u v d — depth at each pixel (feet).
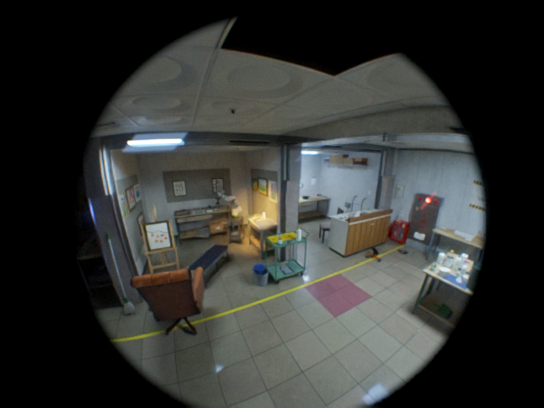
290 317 8.623
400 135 4.568
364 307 9.094
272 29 1.593
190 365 6.133
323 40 1.775
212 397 5.065
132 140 7.060
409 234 15.477
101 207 7.128
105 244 7.571
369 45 1.737
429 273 7.410
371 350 6.743
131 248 9.123
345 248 13.675
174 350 6.666
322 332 7.758
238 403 4.958
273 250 15.216
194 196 17.338
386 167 15.350
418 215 14.544
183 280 6.033
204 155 16.748
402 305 9.018
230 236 18.015
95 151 6.227
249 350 6.935
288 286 10.854
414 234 15.061
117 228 7.683
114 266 7.997
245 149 15.149
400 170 16.028
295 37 1.747
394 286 10.570
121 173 9.786
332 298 9.839
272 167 13.329
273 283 11.122
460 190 11.814
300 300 9.733
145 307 8.779
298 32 1.644
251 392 5.358
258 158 15.464
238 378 5.818
